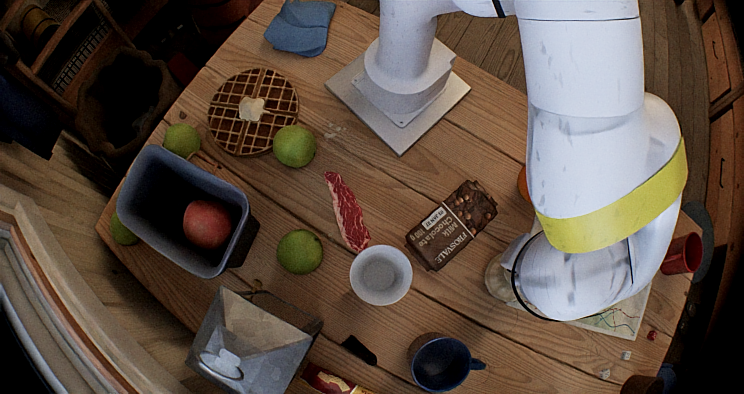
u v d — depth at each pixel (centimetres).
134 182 46.9
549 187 19.0
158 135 63.5
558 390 46.1
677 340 104.1
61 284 31.4
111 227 50.7
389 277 54.6
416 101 58.9
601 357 47.5
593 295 19.6
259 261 55.6
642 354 46.2
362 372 49.4
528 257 26.7
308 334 35.8
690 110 148.5
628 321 49.1
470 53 156.5
